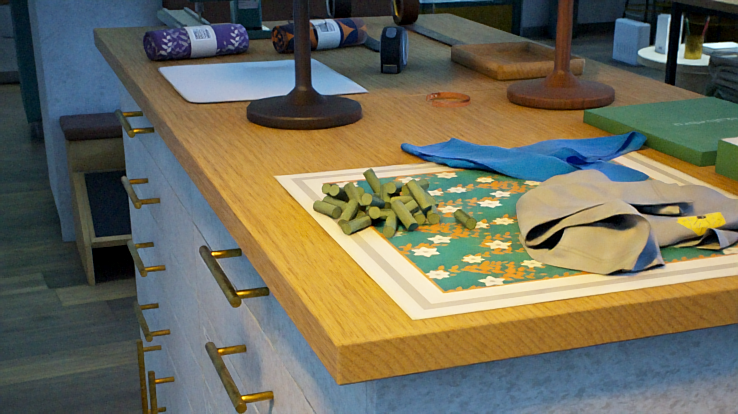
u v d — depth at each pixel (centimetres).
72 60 365.1
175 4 365.9
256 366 125.2
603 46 778.2
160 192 183.3
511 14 815.3
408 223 101.4
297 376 106.8
